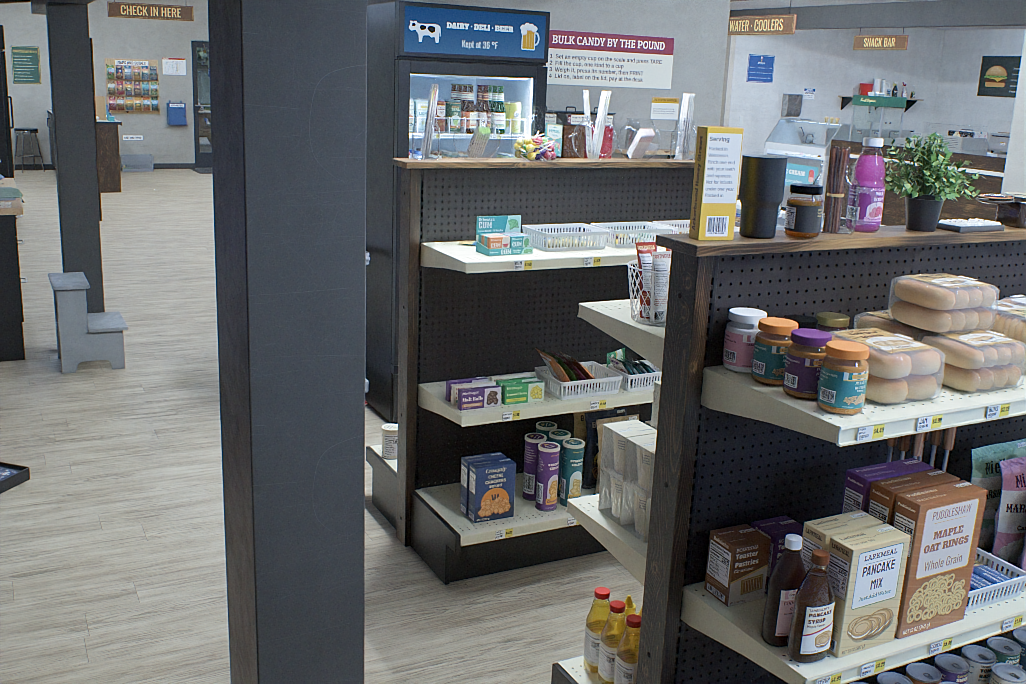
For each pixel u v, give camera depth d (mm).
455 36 4626
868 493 2033
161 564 3558
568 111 5778
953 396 1915
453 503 3648
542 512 3604
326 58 1656
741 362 1992
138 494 4123
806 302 2131
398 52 4528
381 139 4805
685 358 2009
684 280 1991
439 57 4619
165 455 4545
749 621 2028
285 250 1703
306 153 1680
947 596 2020
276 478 1796
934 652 1990
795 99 15331
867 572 1883
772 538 2107
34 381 5493
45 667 2920
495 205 3623
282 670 1895
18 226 10455
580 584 3551
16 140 15323
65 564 3524
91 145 5844
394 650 3095
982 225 2283
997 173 10999
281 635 1876
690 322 1985
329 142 1693
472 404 3398
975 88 16154
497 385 3443
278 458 1788
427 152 3467
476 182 3567
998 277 2396
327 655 1931
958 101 16461
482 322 3714
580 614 3351
